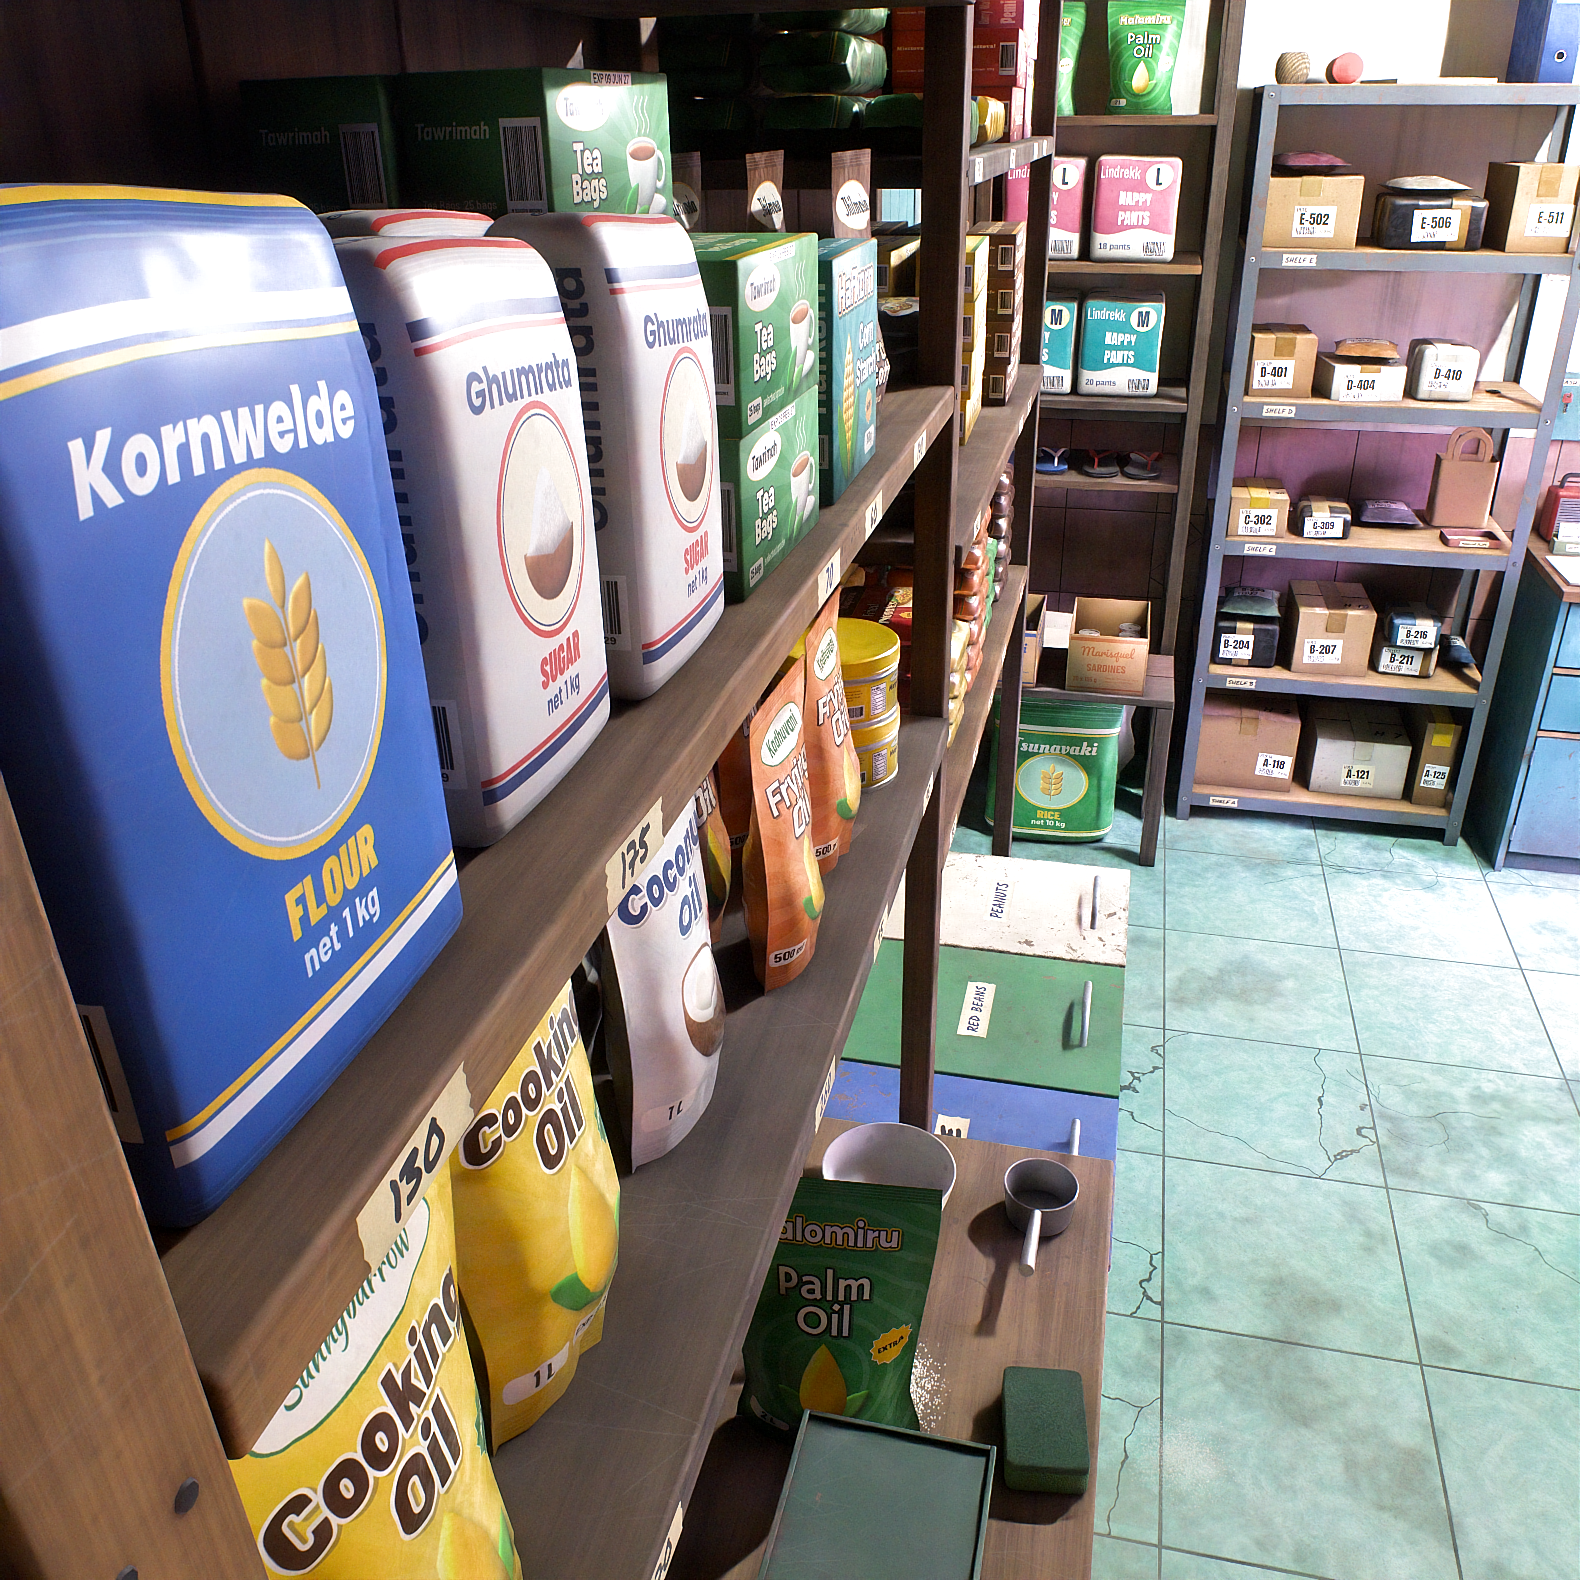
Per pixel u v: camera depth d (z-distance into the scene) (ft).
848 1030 2.581
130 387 0.694
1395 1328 6.986
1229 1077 8.853
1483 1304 7.107
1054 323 10.694
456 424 1.091
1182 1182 7.996
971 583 4.989
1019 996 6.245
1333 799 11.714
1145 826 11.162
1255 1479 6.230
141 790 0.727
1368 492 11.632
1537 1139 8.237
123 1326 0.652
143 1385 0.671
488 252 1.180
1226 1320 7.070
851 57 3.358
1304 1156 8.166
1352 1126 8.394
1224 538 10.842
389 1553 1.190
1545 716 10.451
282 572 0.821
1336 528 10.705
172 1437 0.697
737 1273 1.978
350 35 2.226
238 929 0.819
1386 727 11.796
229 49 1.938
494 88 1.673
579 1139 1.725
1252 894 10.895
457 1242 1.570
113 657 0.695
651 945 2.035
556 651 1.305
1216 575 10.992
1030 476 6.498
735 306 1.718
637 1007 2.057
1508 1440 6.364
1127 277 11.341
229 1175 0.839
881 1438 3.013
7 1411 0.581
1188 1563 5.870
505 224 1.356
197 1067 0.801
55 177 1.654
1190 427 10.634
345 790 0.912
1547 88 8.939
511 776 1.256
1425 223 9.542
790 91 3.442
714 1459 3.507
